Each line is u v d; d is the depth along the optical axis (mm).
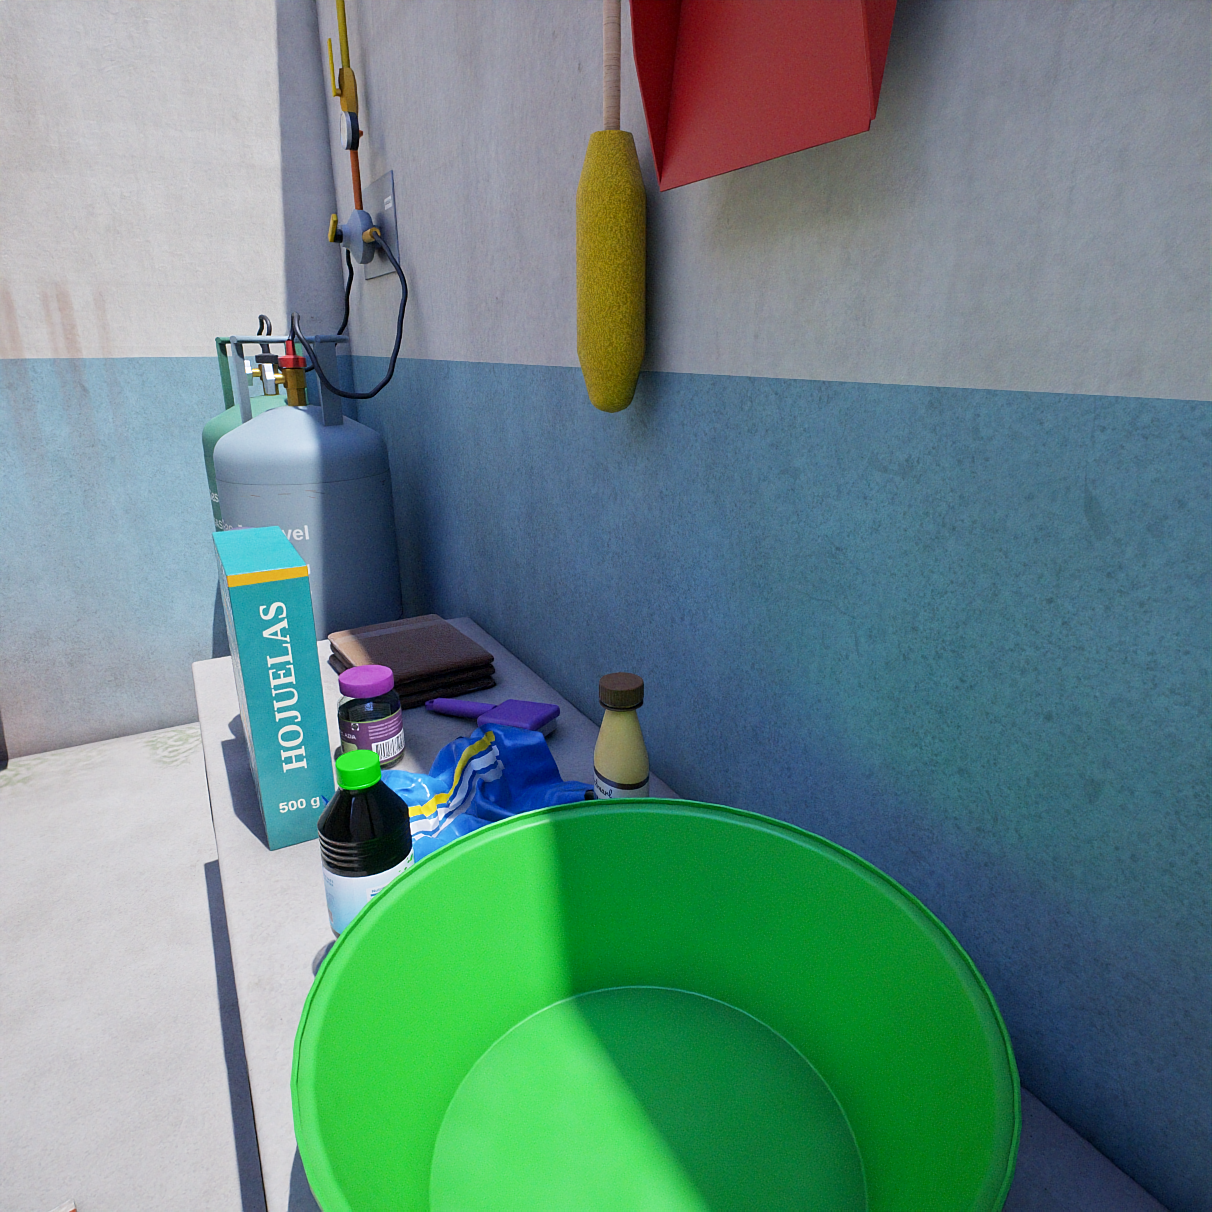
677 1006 599
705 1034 575
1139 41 387
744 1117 513
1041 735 490
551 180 935
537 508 1119
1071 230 429
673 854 621
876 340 555
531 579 1179
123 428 1811
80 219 1674
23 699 1859
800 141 519
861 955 535
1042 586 475
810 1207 460
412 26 1261
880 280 544
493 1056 558
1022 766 505
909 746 585
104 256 1710
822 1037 547
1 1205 905
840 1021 538
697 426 755
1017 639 495
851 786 646
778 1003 578
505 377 1148
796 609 671
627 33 757
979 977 452
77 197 1662
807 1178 476
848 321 574
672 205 737
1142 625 428
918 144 502
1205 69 366
